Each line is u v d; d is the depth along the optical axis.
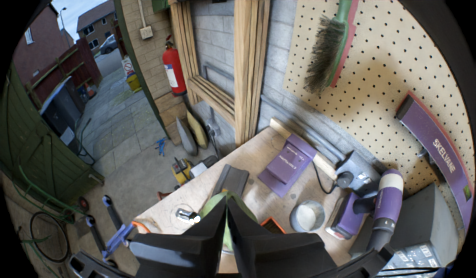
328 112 0.326
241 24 0.269
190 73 0.773
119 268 0.671
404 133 0.173
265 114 0.586
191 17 0.582
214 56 0.639
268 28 0.340
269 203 0.386
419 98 0.118
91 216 0.892
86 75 2.730
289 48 0.334
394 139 0.199
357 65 0.205
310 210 0.364
